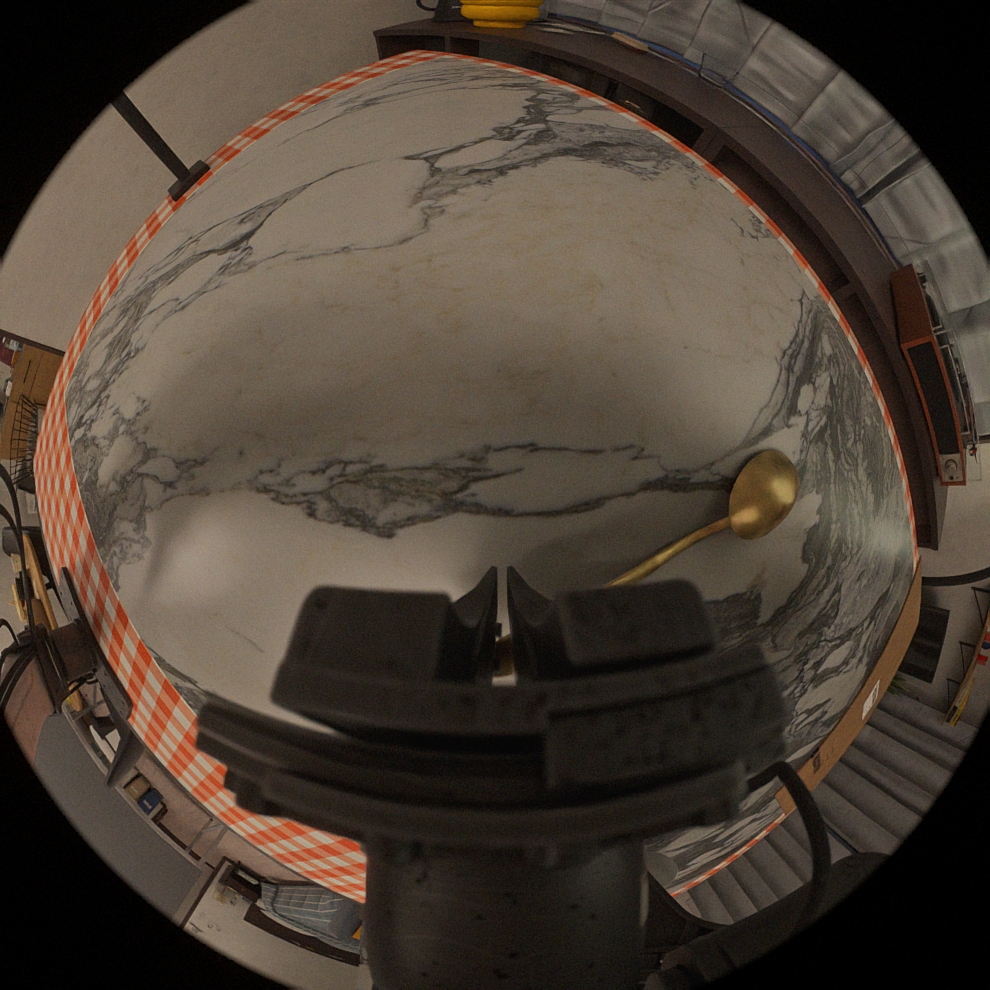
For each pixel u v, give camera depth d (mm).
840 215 194
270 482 158
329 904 632
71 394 141
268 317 158
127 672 145
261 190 157
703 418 169
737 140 181
